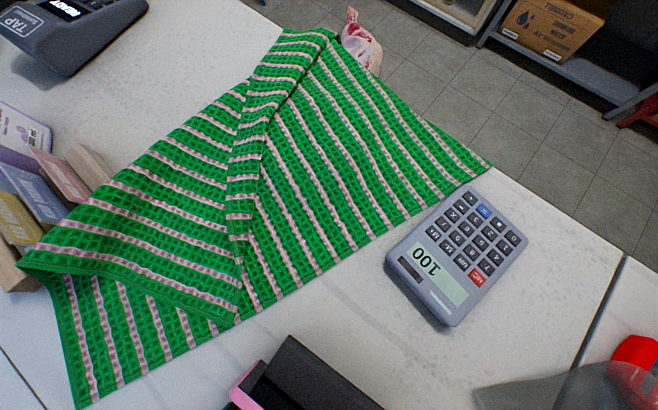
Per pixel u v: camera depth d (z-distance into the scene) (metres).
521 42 1.414
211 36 0.400
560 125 1.404
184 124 0.328
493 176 0.332
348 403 0.222
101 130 0.348
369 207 0.315
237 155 0.320
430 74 1.503
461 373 0.264
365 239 0.303
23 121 0.306
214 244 0.297
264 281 0.287
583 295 0.288
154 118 0.354
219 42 0.397
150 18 0.411
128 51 0.390
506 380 0.263
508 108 1.435
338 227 0.307
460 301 0.268
